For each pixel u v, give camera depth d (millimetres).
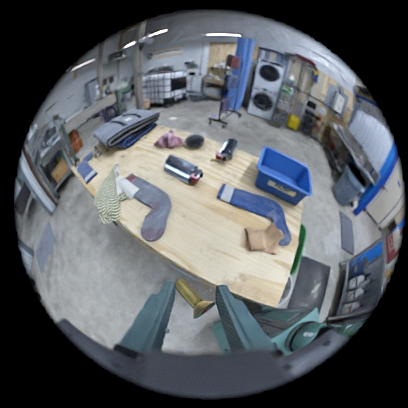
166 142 750
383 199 1254
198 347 762
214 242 472
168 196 544
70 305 633
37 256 707
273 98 2765
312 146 2961
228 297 110
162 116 2950
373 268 682
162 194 544
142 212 508
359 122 1500
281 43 1391
